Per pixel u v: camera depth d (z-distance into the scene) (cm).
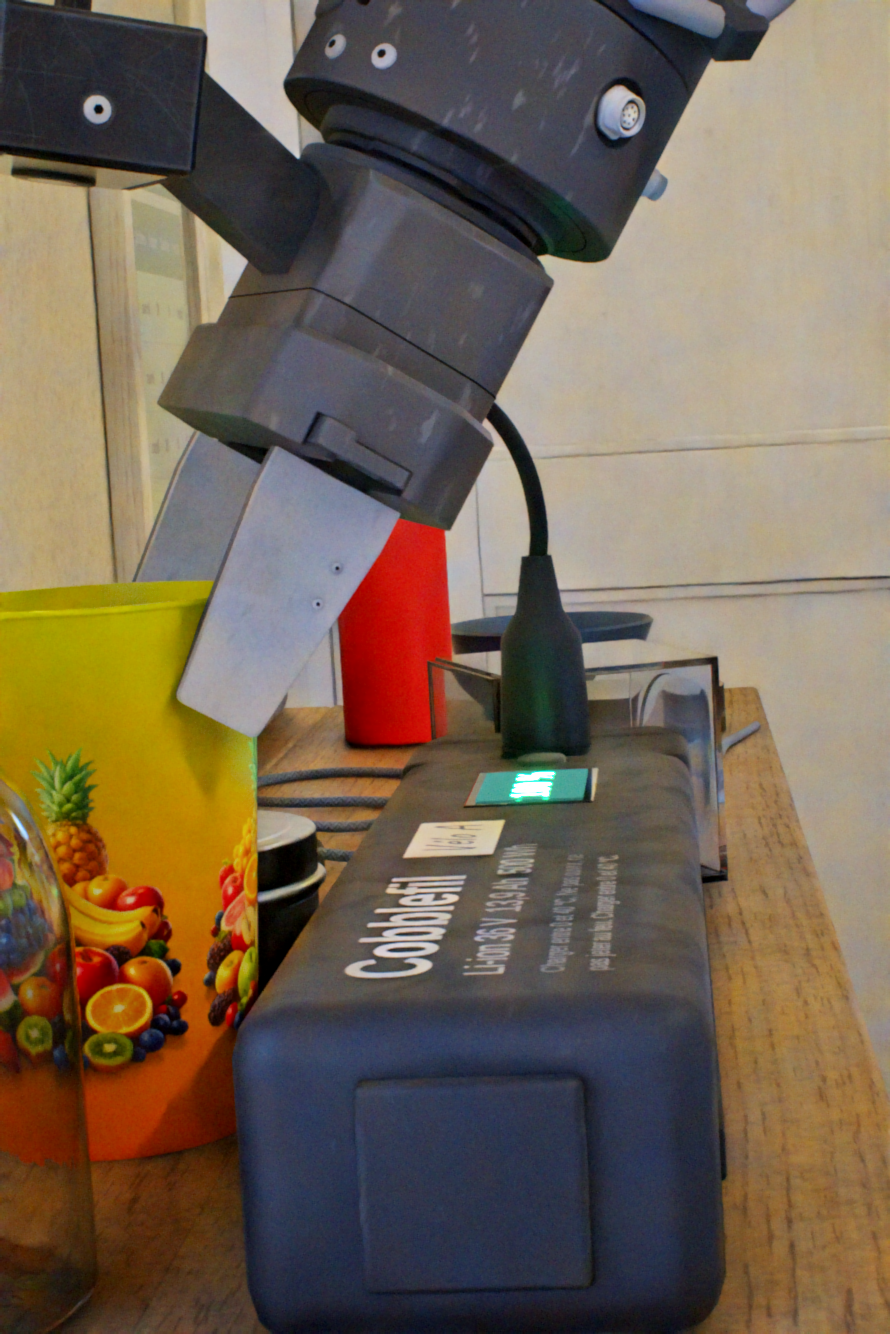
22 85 52.6
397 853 57.8
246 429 56.2
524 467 72.9
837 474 254.3
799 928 75.6
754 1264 47.1
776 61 251.2
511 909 50.8
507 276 55.4
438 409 53.6
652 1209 42.8
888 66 249.9
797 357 254.3
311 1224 43.4
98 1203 53.0
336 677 267.7
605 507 257.5
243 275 61.2
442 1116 42.6
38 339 134.0
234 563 54.5
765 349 254.5
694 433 256.4
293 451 55.7
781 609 257.4
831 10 250.0
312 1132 43.2
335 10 56.9
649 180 60.4
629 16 55.6
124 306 147.6
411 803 64.9
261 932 63.8
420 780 68.7
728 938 74.8
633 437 257.2
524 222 57.4
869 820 258.8
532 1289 42.8
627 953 46.2
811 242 252.8
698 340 255.2
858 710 257.6
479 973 45.1
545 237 58.0
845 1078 59.2
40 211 135.8
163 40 53.4
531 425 258.3
